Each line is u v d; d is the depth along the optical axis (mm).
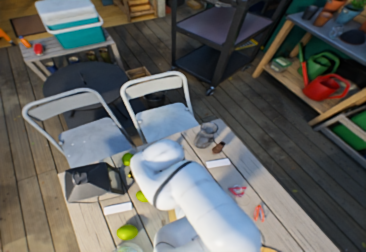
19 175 1520
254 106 1963
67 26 1450
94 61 1660
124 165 859
